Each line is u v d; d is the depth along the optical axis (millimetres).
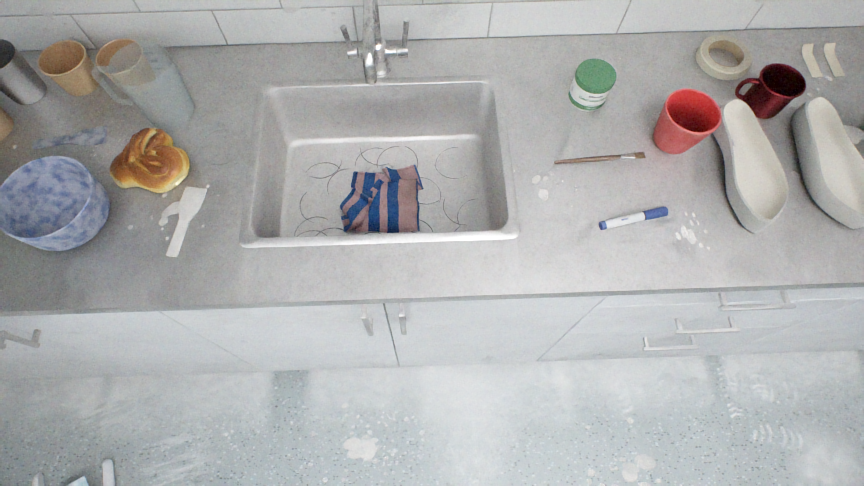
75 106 1118
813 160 998
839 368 1761
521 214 1005
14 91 1074
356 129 1282
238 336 1241
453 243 981
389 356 1530
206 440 1676
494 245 979
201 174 1046
